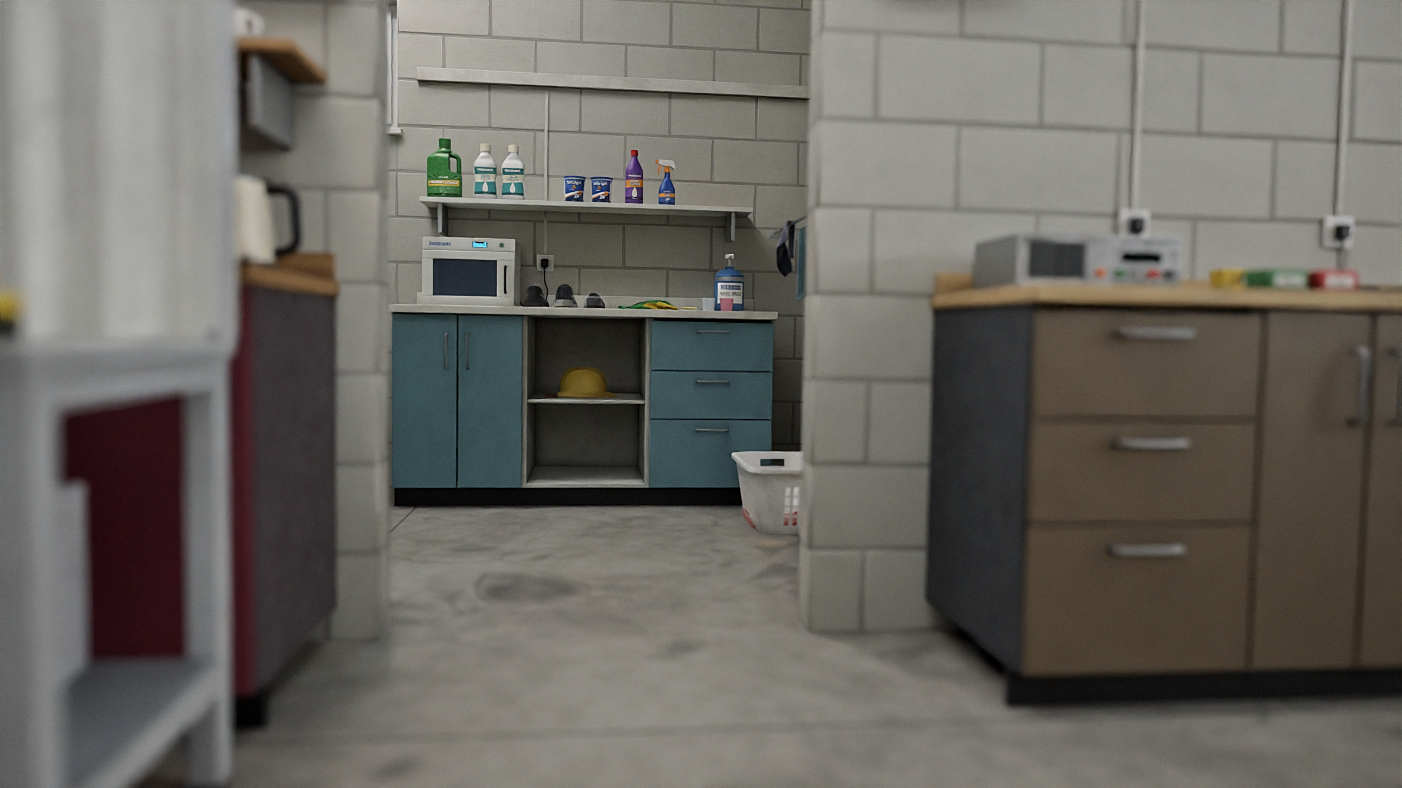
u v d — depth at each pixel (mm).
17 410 1034
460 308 4221
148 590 1780
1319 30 2631
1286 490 2035
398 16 4733
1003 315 2107
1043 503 1974
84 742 1261
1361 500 2057
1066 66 2554
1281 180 2642
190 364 1463
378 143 2363
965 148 2534
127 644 1781
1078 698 2081
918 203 2528
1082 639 2000
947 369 2437
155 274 1622
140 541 1774
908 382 2552
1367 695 2162
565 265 4893
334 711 1977
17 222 1577
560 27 4826
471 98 4795
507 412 4283
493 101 4807
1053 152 2563
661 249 4943
